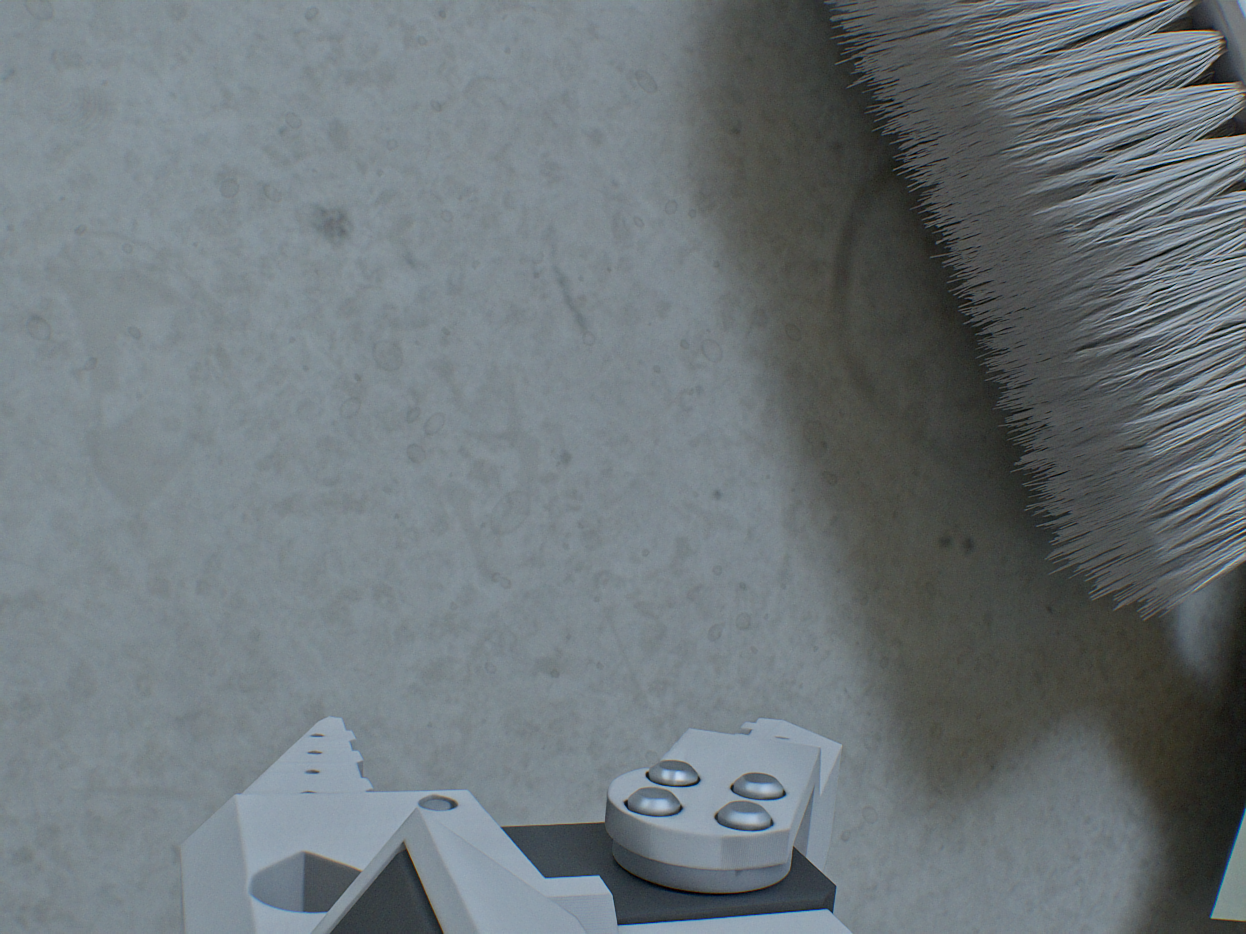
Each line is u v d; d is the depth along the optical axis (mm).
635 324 305
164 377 265
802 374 322
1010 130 280
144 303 263
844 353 327
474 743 292
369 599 282
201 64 267
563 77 297
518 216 294
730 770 164
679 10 308
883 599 333
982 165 303
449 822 151
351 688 281
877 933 334
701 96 311
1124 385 288
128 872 263
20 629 255
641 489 306
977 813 346
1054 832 357
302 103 275
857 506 329
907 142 316
